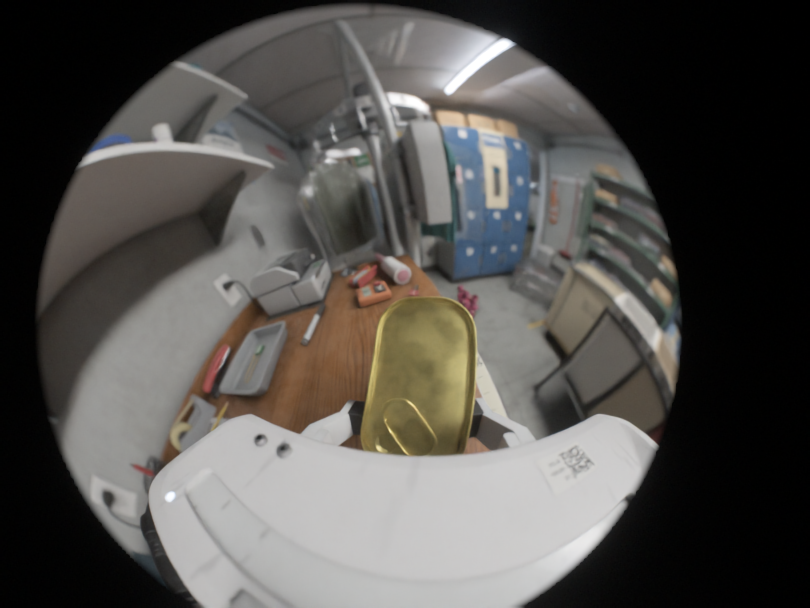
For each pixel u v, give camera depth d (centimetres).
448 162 39.8
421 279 38.4
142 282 14.3
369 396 8.1
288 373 27.6
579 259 66.6
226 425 5.6
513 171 63.9
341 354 27.6
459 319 7.5
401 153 29.7
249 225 53.7
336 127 86.1
